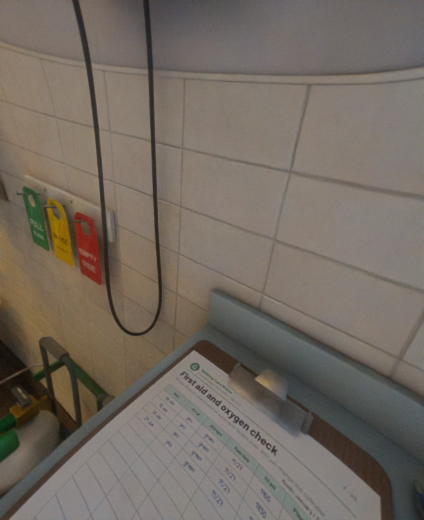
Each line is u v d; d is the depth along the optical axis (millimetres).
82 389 925
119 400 306
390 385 291
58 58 459
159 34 342
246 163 321
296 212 302
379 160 245
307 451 279
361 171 255
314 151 273
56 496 240
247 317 372
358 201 264
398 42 225
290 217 308
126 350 658
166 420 288
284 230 317
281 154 293
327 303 314
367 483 269
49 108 523
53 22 445
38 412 729
